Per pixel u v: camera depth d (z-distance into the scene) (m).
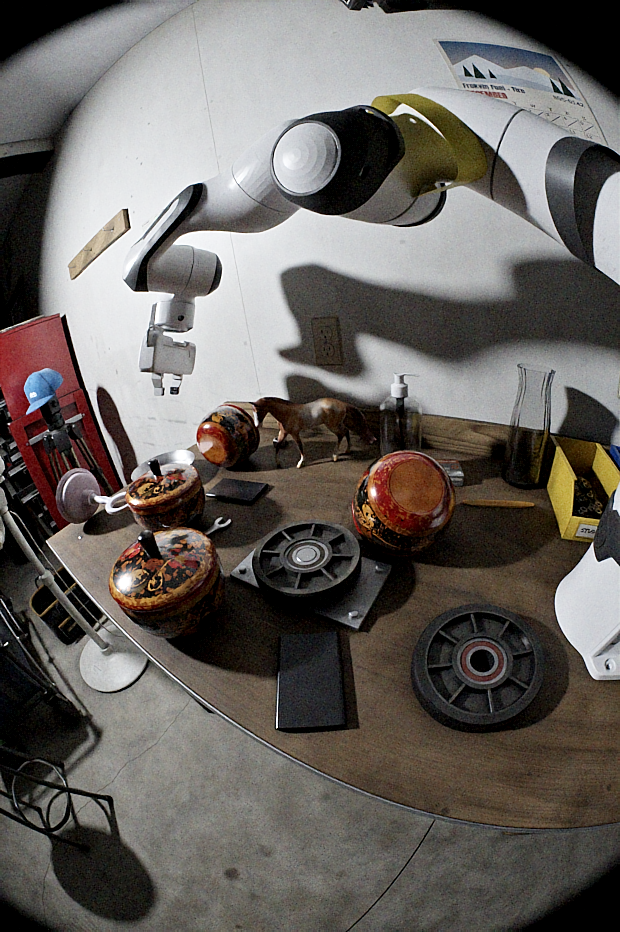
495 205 0.312
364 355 0.624
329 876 0.382
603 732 0.113
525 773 0.126
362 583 0.351
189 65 0.273
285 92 0.311
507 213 0.309
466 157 0.108
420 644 0.252
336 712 0.225
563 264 0.300
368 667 0.266
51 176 0.777
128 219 0.736
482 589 0.311
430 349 0.539
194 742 0.867
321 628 0.316
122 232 0.762
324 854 0.463
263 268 0.632
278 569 0.351
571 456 0.421
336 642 0.289
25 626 1.347
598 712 0.134
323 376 0.706
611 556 0.176
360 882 0.343
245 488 0.580
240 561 0.427
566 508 0.333
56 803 0.522
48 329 1.197
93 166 0.651
